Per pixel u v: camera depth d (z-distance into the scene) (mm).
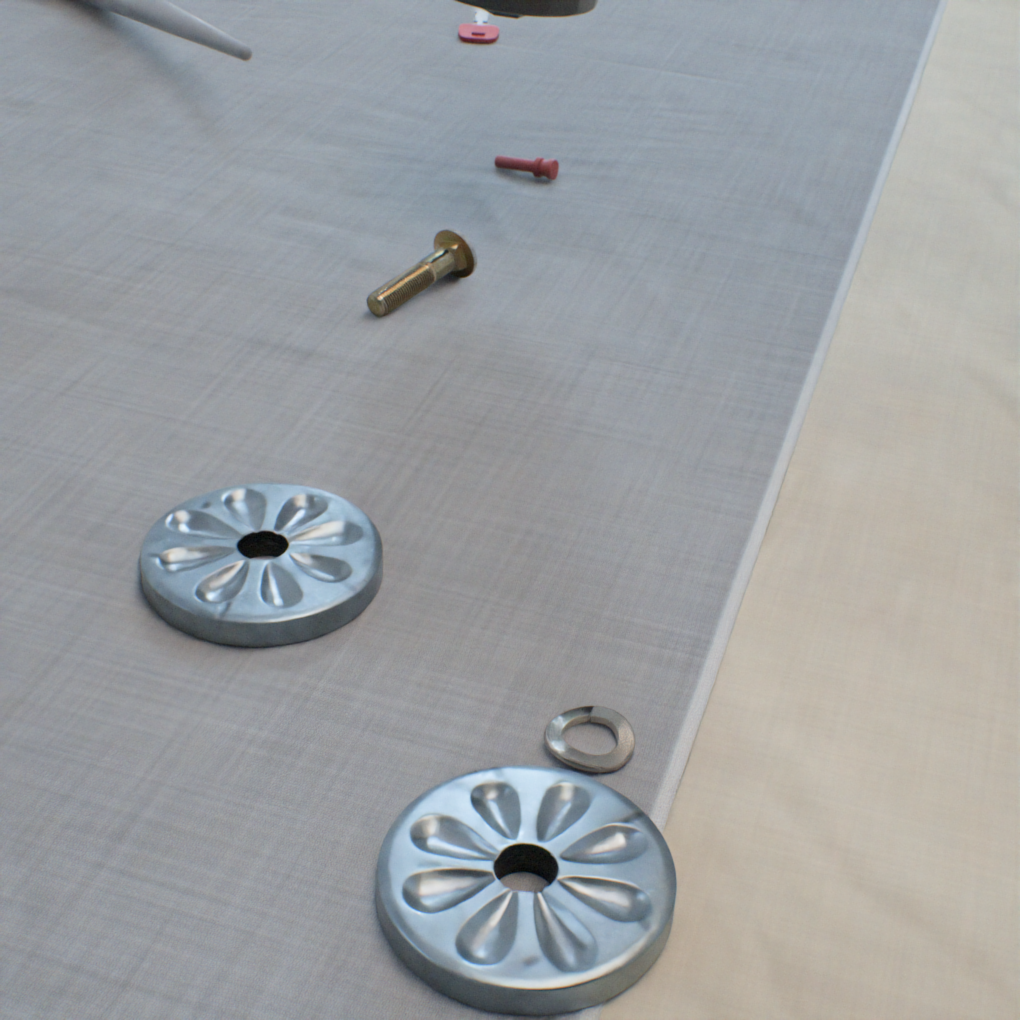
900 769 465
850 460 600
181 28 858
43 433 581
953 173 833
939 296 716
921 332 687
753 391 635
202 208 744
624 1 1033
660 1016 389
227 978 389
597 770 452
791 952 407
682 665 495
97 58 895
